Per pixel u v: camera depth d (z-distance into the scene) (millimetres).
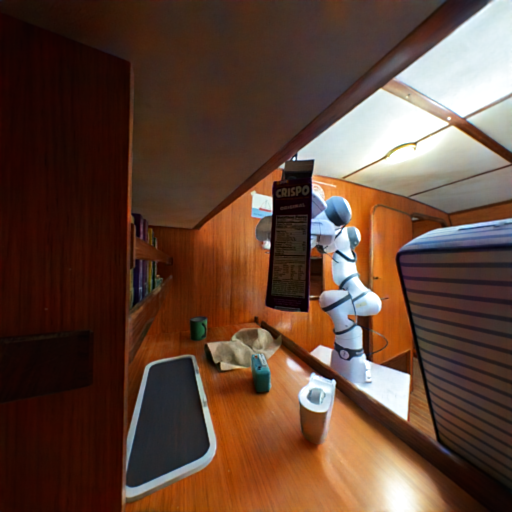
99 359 153
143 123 244
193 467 298
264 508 254
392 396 669
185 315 936
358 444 347
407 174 1287
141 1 131
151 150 301
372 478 292
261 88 194
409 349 1634
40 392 137
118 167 159
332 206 522
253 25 143
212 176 388
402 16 137
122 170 160
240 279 1055
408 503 261
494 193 1519
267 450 334
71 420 146
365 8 133
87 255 150
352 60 166
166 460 311
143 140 277
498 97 693
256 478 290
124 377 160
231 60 168
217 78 184
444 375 271
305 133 257
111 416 156
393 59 164
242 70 176
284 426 384
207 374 564
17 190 134
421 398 1598
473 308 216
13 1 131
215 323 996
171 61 169
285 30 146
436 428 317
